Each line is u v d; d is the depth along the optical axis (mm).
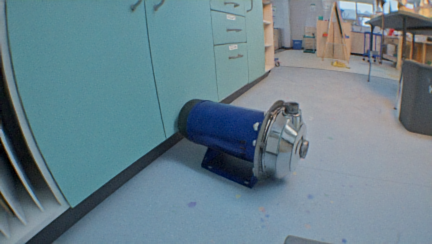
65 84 343
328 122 937
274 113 492
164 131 681
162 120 661
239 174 640
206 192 580
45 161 321
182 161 741
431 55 2068
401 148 635
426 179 436
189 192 584
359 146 705
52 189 347
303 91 1476
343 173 577
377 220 378
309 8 5916
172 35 625
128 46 480
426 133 678
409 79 708
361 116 972
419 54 2504
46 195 397
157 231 452
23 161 568
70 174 379
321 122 944
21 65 239
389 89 1512
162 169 702
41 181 453
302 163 660
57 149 345
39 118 298
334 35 3689
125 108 514
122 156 525
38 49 265
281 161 473
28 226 288
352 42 5269
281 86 1645
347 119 951
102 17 383
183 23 661
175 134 855
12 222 283
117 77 471
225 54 987
